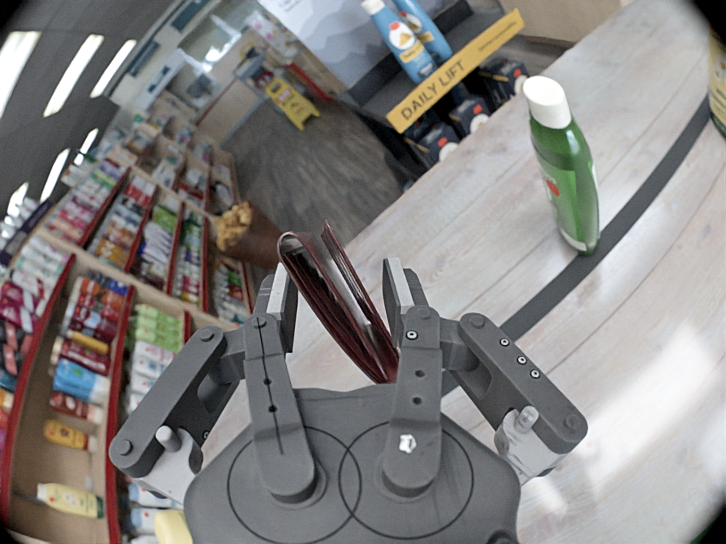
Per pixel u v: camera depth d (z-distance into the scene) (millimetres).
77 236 1183
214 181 3392
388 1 521
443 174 529
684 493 136
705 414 157
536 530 220
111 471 655
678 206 249
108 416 786
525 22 1469
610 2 807
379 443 72
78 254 1103
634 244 280
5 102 1285
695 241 224
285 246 138
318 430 75
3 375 520
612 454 212
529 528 225
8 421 447
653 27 320
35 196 3626
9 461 377
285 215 2570
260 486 62
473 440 72
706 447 141
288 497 55
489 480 61
